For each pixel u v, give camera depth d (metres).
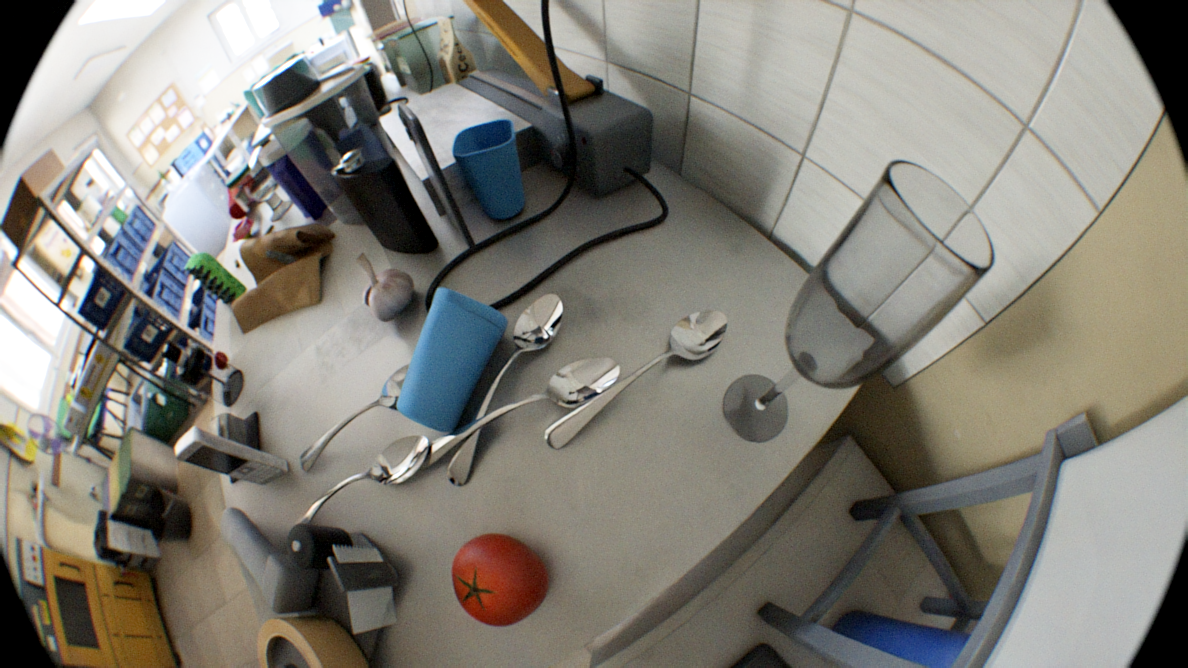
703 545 0.225
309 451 0.258
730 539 0.439
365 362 0.310
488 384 0.292
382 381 0.300
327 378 0.305
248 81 2.487
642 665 0.298
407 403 0.233
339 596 0.203
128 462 0.728
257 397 0.301
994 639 0.054
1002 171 0.107
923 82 0.123
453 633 0.201
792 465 0.243
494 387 0.265
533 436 0.270
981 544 0.224
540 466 0.259
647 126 0.329
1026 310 0.131
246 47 2.084
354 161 0.253
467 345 0.249
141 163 1.718
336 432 0.256
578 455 0.261
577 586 0.218
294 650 0.139
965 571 0.256
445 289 0.250
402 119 0.243
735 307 0.309
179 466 1.132
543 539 0.235
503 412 0.254
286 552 0.224
